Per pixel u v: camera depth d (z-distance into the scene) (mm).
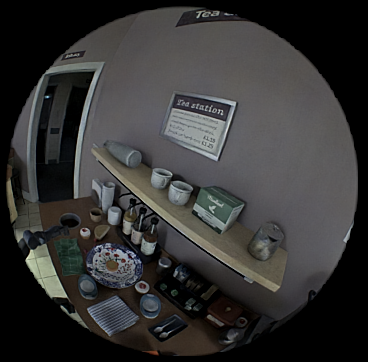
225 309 521
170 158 776
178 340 396
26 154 1447
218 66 559
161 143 804
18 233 1083
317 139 373
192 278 677
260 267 369
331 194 353
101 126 1245
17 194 1509
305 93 363
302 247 426
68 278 495
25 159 1469
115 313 409
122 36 1039
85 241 770
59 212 865
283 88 416
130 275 671
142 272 738
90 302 443
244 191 571
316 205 396
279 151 474
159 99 788
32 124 1311
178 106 705
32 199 1710
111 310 414
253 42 426
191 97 656
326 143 351
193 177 706
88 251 716
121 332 363
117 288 585
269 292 499
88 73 2751
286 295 443
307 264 403
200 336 432
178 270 709
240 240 480
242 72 502
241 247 445
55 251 587
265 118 487
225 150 603
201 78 621
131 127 954
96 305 398
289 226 465
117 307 445
